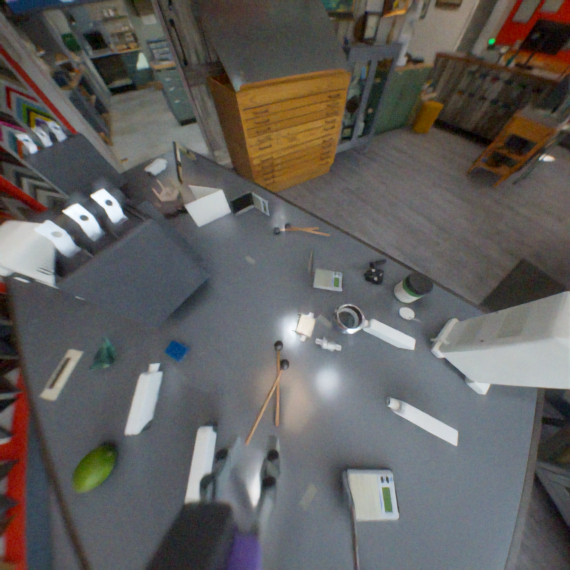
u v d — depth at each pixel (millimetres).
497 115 2503
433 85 2761
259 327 460
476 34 3233
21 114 1187
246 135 1450
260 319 471
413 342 388
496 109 2481
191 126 3382
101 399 379
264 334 451
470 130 2852
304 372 404
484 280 1453
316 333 449
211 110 1829
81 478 269
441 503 285
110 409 369
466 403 361
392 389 381
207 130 1932
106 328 465
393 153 2620
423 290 414
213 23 1120
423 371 397
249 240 620
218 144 2117
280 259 573
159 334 455
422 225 1807
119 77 5179
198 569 62
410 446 329
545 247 1628
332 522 279
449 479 301
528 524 732
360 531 272
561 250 1605
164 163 886
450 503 284
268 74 1251
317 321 465
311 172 2196
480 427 338
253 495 300
